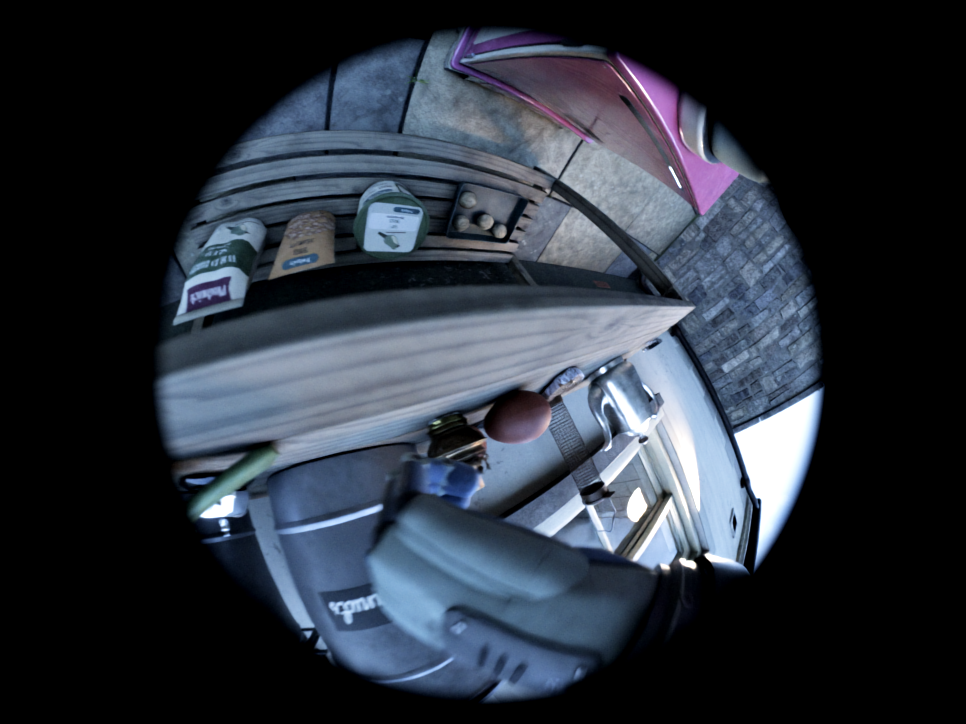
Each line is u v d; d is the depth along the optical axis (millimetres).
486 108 423
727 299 1276
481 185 555
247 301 481
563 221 1010
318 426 110
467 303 89
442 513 51
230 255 242
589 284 1394
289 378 64
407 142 370
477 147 546
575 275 1374
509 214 706
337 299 68
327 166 328
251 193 257
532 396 230
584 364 315
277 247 418
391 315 73
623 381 415
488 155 480
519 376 204
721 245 1182
